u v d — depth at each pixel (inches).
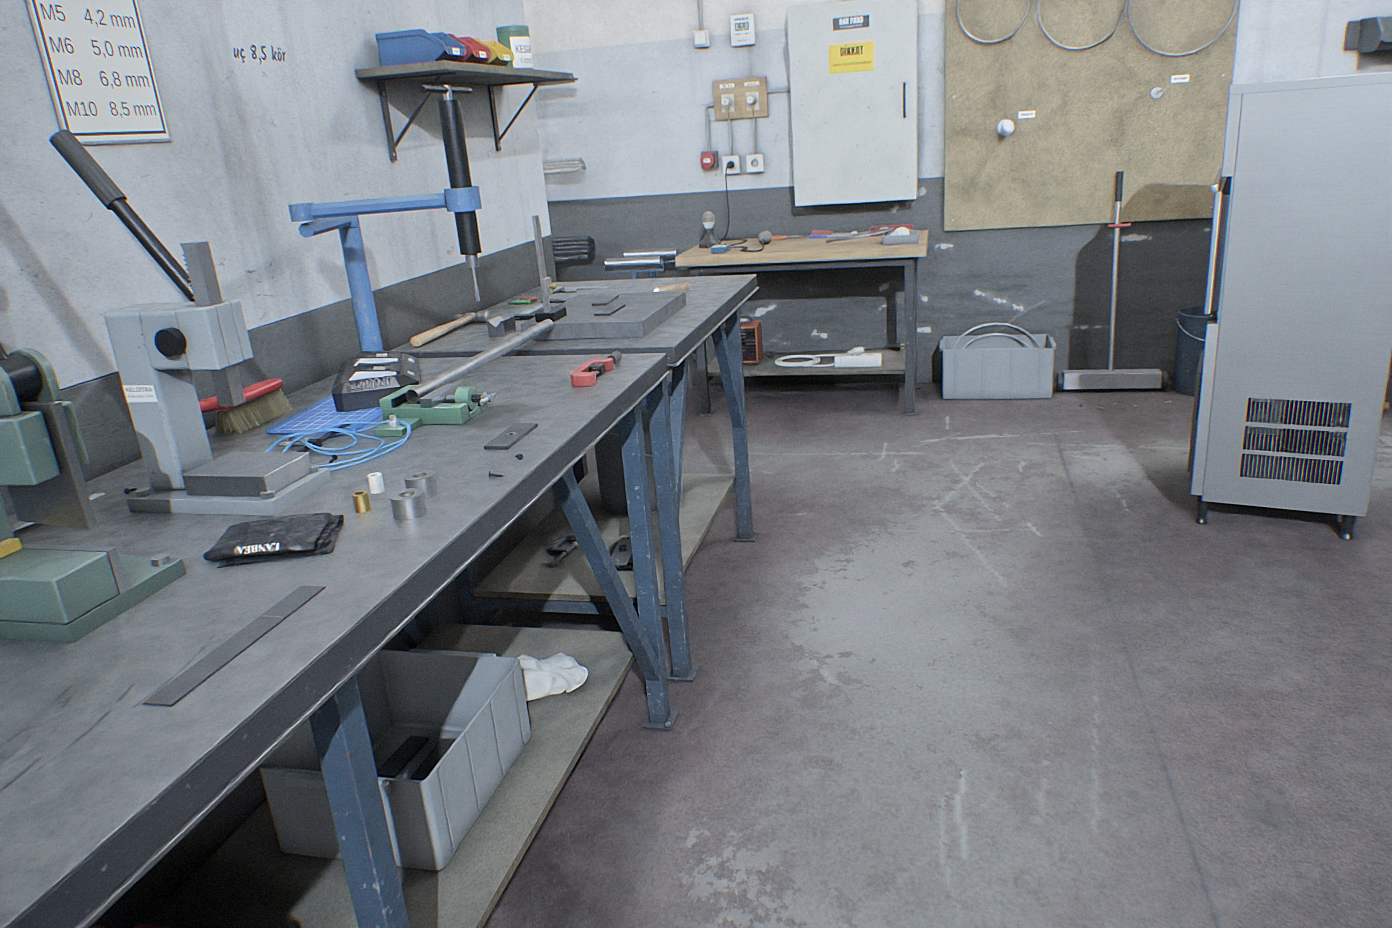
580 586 98.28
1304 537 116.38
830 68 173.23
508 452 58.09
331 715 40.90
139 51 62.94
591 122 193.54
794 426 173.81
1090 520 125.65
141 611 40.86
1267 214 107.32
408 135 94.71
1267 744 80.40
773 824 75.65
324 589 41.59
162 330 49.19
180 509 52.01
